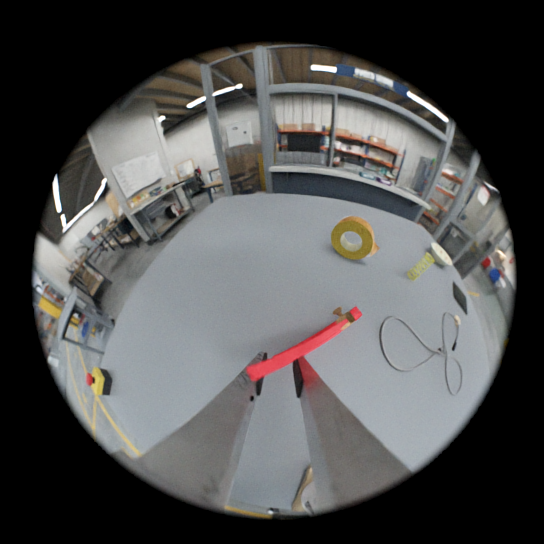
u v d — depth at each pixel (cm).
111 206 165.9
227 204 69.3
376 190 82.6
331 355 21.3
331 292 29.7
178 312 28.3
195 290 32.2
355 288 29.8
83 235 264.1
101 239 431.8
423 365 14.6
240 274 34.6
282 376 19.8
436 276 29.2
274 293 30.5
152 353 21.2
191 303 29.8
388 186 66.6
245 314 27.7
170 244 48.7
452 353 12.1
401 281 29.7
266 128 60.3
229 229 49.5
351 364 19.6
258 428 13.6
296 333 24.7
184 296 31.2
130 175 101.4
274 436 12.5
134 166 98.9
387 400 13.1
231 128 57.6
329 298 28.8
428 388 10.5
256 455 9.7
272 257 37.7
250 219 53.3
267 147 75.1
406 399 11.5
